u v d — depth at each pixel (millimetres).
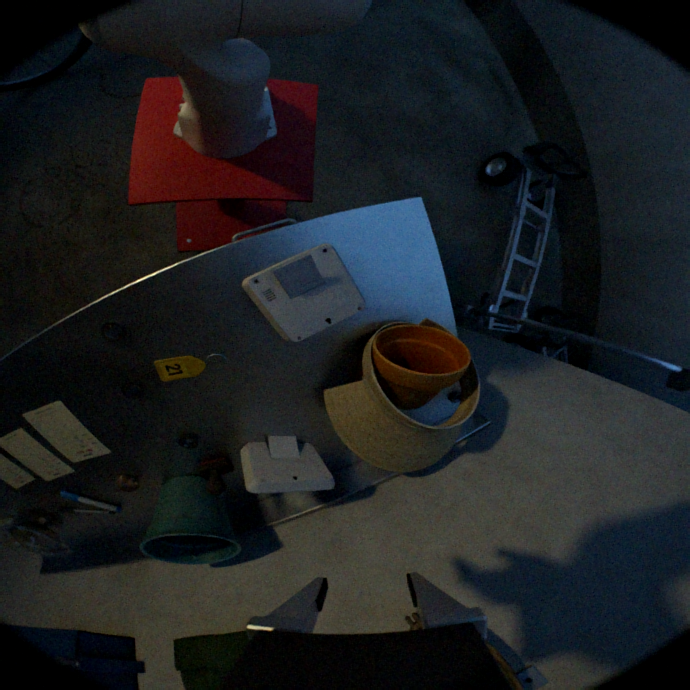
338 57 681
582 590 179
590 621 128
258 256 319
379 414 372
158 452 377
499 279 1293
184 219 874
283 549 397
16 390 244
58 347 258
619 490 295
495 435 525
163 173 334
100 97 455
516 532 315
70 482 327
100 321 273
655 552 169
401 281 408
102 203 716
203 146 318
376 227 356
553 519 309
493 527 340
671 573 124
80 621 186
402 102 902
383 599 270
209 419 389
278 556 383
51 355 257
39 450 284
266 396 409
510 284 1668
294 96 333
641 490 272
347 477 523
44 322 795
